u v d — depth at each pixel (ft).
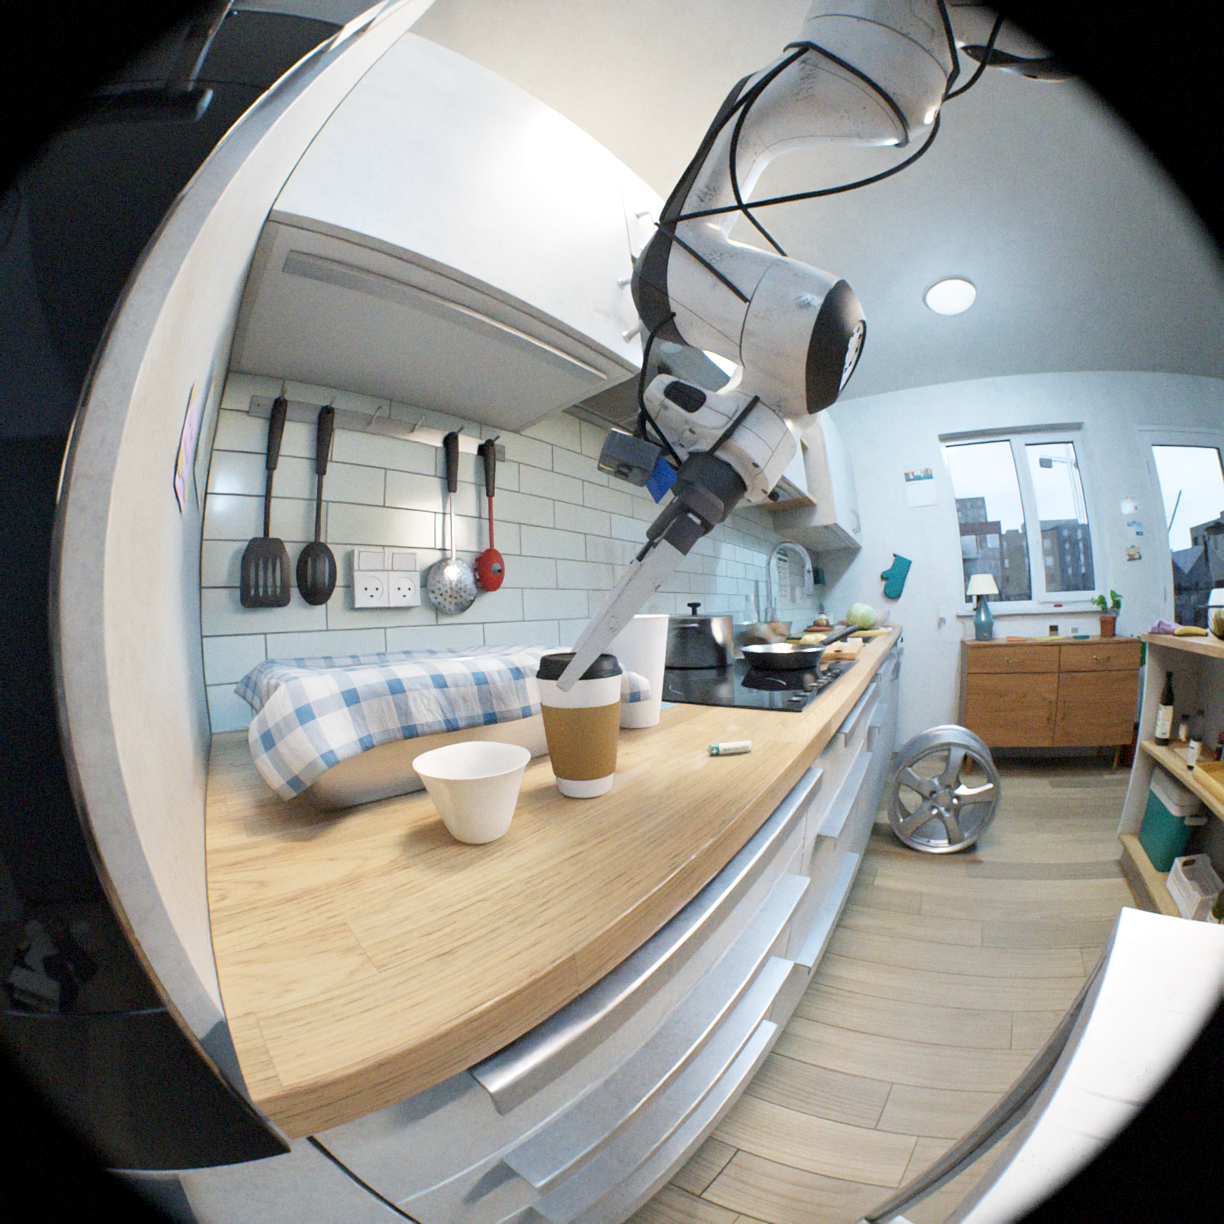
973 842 3.794
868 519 8.549
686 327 0.887
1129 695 3.613
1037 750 5.815
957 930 2.688
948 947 2.522
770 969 1.384
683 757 1.294
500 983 0.412
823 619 8.020
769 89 0.388
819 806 1.847
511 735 1.277
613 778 1.154
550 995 0.441
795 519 6.622
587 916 0.558
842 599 9.104
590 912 0.568
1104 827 2.800
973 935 2.509
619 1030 0.673
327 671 1.130
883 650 3.718
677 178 3.210
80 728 0.205
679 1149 0.791
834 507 6.156
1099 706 4.111
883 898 3.656
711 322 0.826
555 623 3.130
